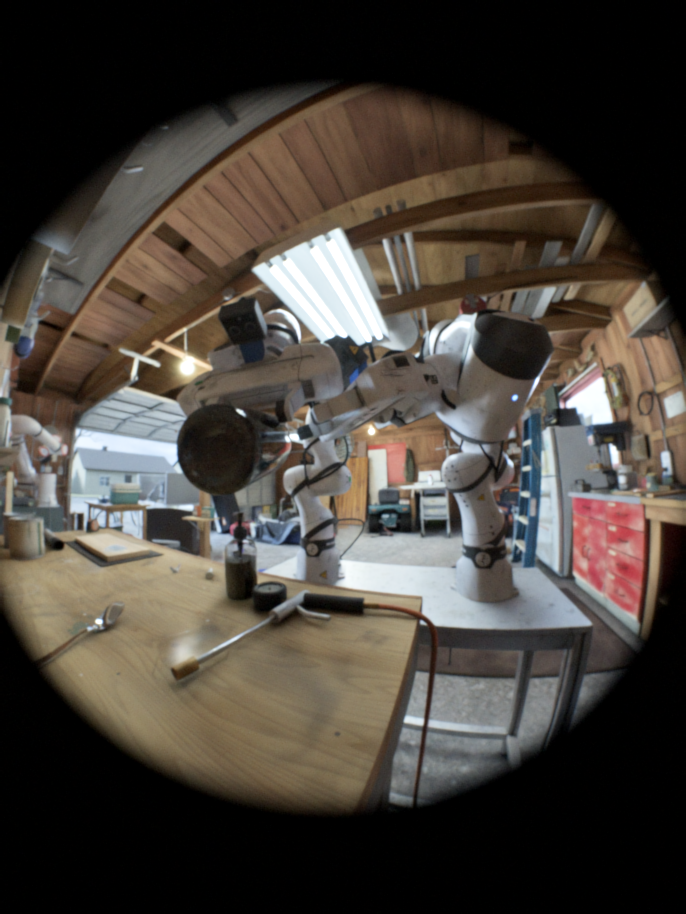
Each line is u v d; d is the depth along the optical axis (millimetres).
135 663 226
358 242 1264
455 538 4304
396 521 5137
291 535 4500
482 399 278
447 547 3759
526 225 1390
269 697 209
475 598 534
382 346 2740
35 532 502
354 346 305
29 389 2686
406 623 358
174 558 700
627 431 1663
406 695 273
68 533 852
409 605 419
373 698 207
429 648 1352
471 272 1615
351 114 663
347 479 767
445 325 487
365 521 7036
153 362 2439
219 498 5471
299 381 257
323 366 261
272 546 4316
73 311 916
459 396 312
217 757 127
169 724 151
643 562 931
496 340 232
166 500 4298
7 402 340
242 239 1344
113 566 560
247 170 908
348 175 976
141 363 3563
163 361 3735
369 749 144
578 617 358
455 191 1363
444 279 2370
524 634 375
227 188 990
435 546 3888
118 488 2993
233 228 1253
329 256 1356
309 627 360
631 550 1056
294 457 8491
